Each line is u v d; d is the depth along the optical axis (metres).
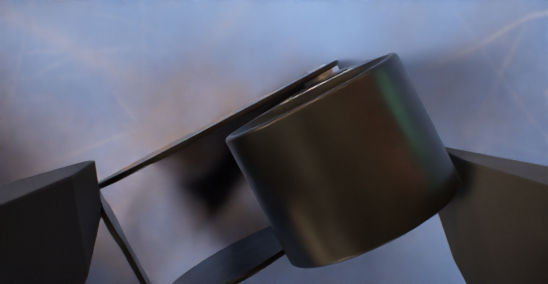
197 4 0.144
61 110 0.152
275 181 0.098
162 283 0.155
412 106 0.099
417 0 0.137
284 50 0.142
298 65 0.142
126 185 0.152
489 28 0.136
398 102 0.097
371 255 0.146
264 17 0.142
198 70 0.146
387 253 0.146
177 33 0.145
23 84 0.152
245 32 0.143
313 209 0.096
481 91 0.138
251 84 0.144
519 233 0.094
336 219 0.095
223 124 0.123
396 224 0.094
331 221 0.095
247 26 0.143
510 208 0.096
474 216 0.107
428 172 0.097
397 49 0.139
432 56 0.138
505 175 0.096
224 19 0.143
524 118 0.137
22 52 0.151
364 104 0.094
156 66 0.147
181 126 0.148
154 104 0.148
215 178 0.149
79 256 0.112
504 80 0.137
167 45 0.146
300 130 0.094
